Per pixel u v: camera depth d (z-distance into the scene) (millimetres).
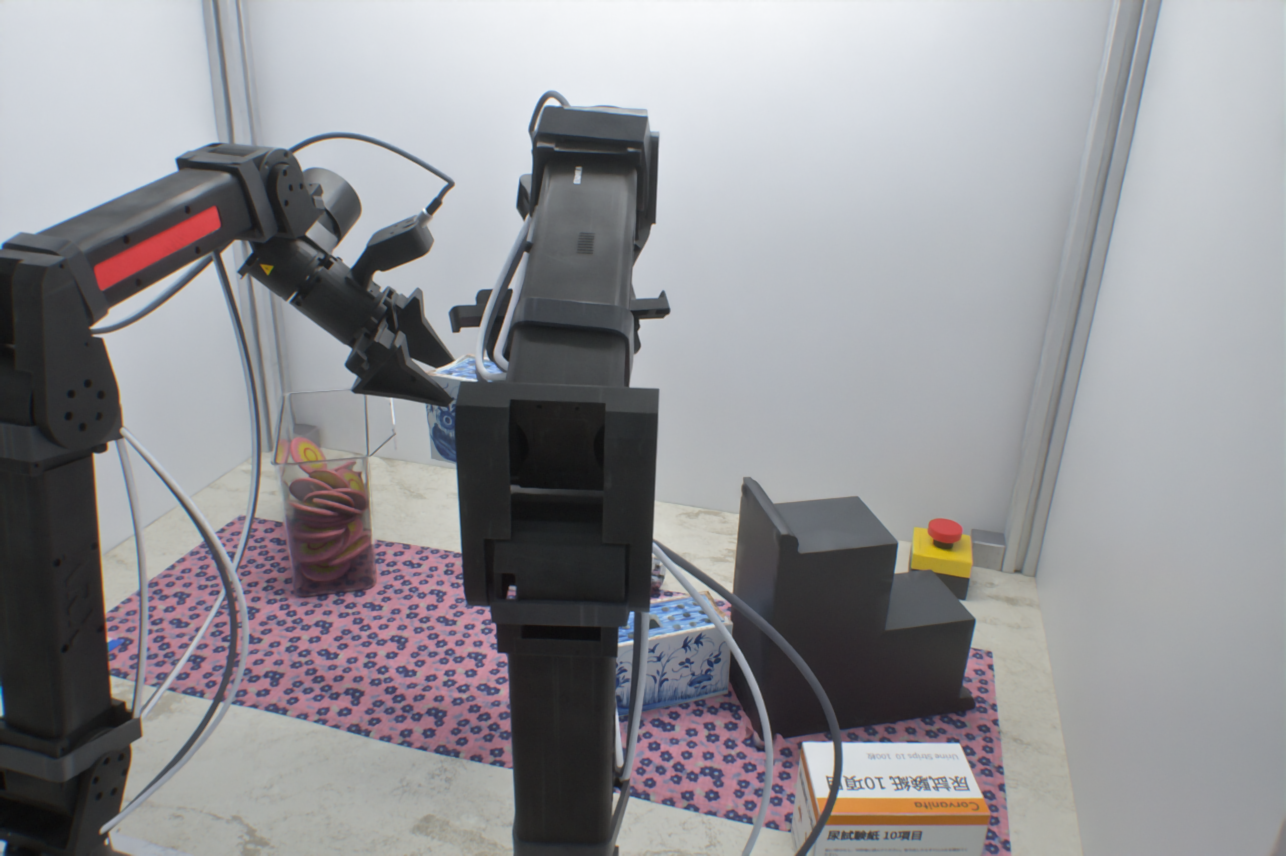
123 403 1195
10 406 576
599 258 480
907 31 1069
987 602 1172
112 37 1099
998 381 1187
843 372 1233
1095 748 836
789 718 931
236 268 1364
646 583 435
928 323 1183
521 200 737
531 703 478
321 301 823
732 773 897
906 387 1220
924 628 925
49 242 592
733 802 865
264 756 896
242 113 1274
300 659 1025
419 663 1026
